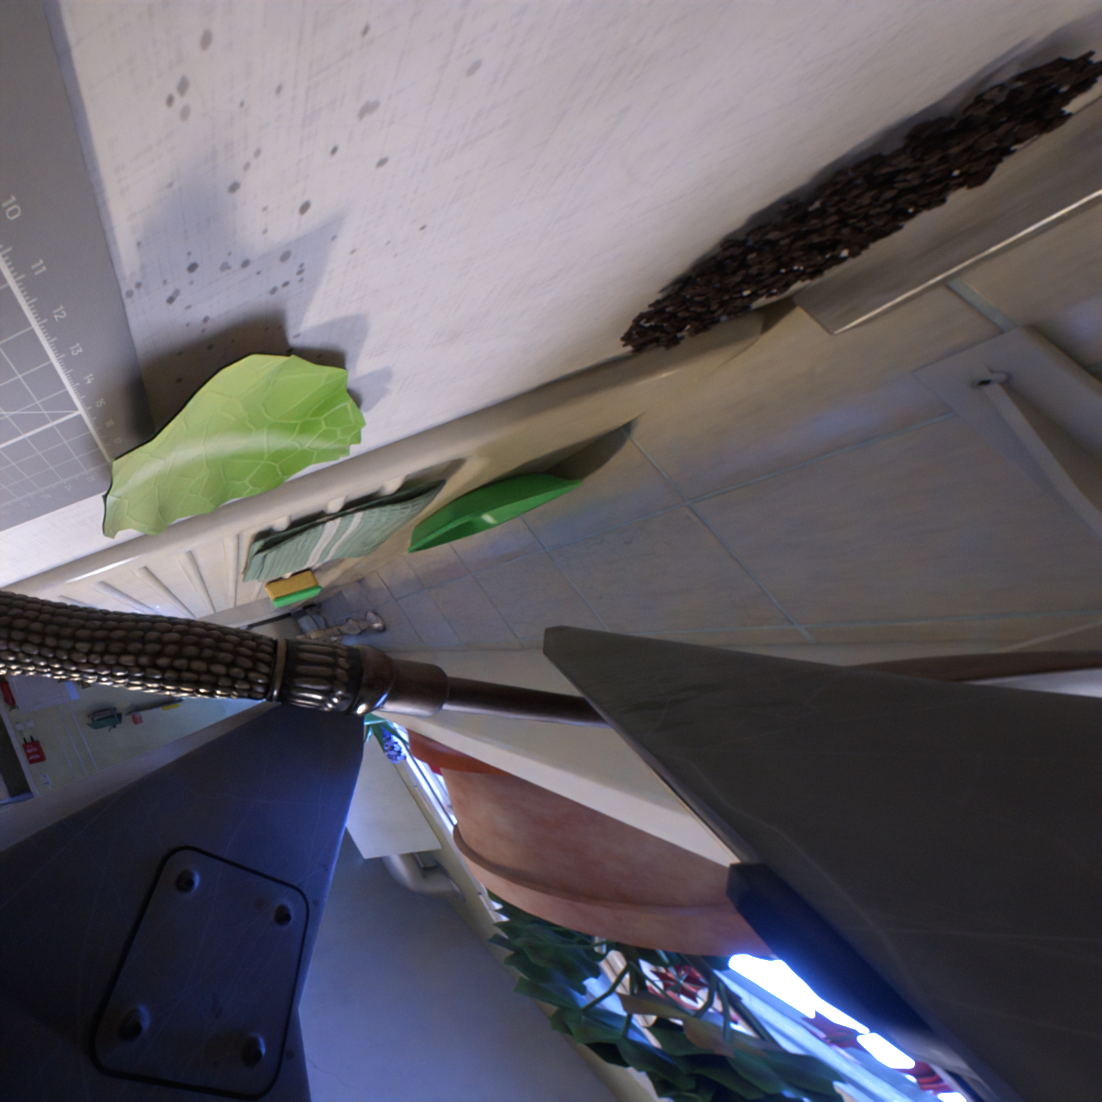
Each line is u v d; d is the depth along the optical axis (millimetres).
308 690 52
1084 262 118
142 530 164
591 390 180
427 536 341
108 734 3430
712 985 207
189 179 68
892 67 81
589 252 109
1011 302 130
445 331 125
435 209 85
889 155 96
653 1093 624
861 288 145
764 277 130
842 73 80
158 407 124
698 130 83
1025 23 80
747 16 66
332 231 84
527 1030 1057
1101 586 139
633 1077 734
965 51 82
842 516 183
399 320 115
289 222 79
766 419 190
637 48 67
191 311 93
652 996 218
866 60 79
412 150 73
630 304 137
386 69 61
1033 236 120
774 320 174
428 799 978
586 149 81
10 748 6300
